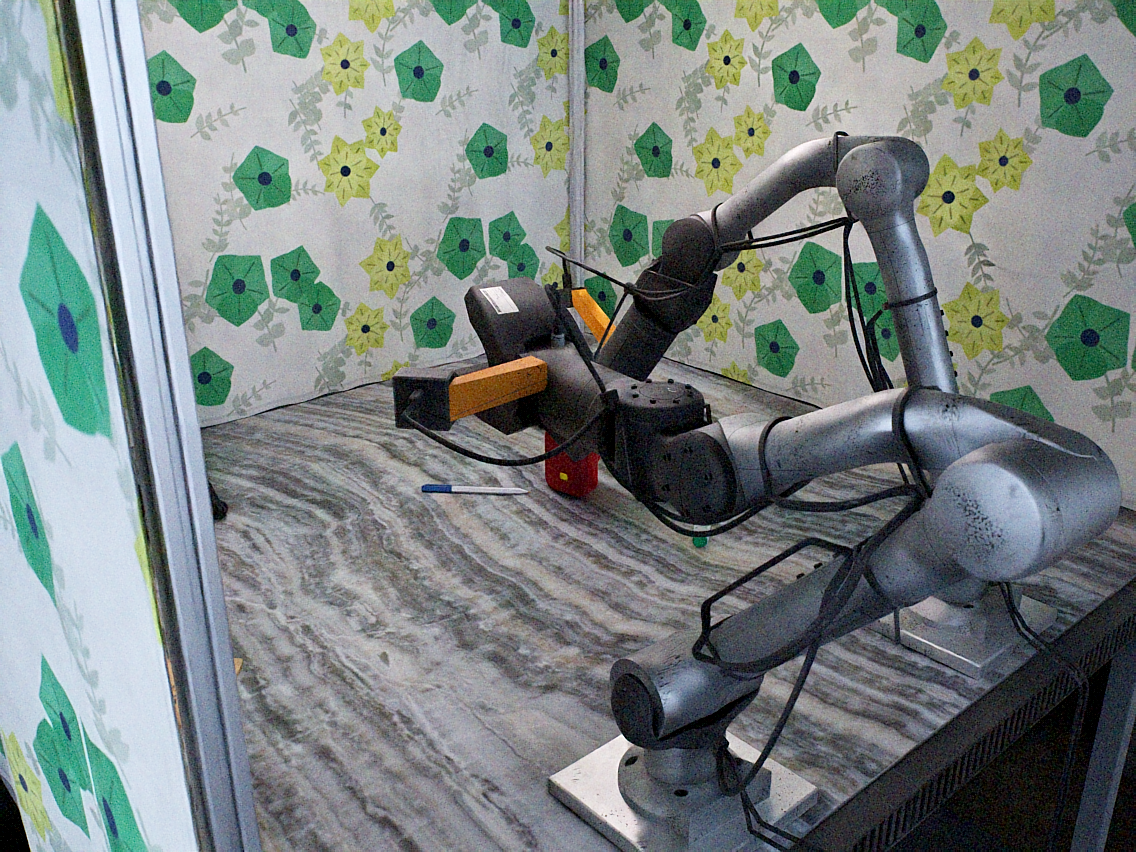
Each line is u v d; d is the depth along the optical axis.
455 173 1.815
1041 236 1.371
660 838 0.822
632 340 1.250
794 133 1.614
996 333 1.453
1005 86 1.361
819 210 1.620
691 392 0.778
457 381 0.802
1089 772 1.462
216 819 0.469
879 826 0.871
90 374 0.418
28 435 0.502
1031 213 1.374
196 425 0.411
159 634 0.427
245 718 0.987
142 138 0.368
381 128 1.698
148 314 0.387
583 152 1.958
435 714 0.991
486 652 1.083
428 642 1.100
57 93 0.359
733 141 1.708
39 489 0.513
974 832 1.656
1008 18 1.337
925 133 1.454
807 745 0.948
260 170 1.588
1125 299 1.318
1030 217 1.376
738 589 1.195
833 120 1.561
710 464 0.706
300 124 1.611
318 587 1.203
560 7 1.865
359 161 1.691
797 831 0.852
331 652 1.085
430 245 1.830
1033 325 1.409
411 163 1.761
